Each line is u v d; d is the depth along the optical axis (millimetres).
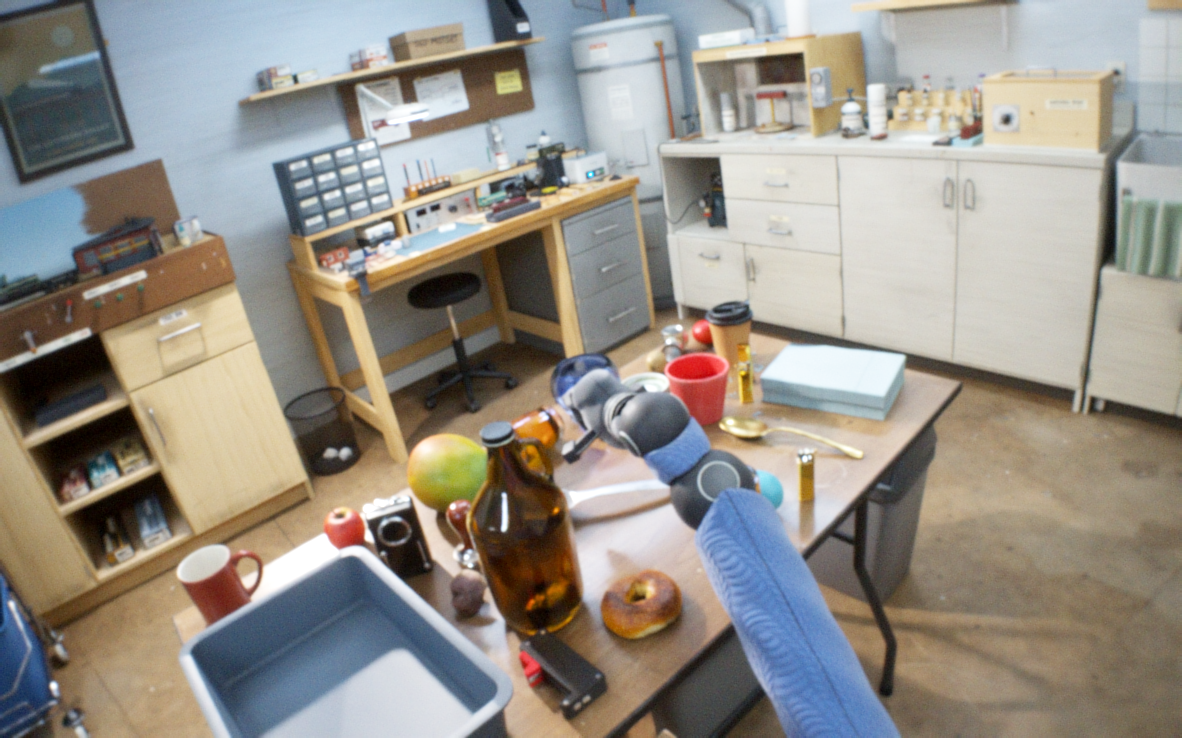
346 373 3172
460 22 2988
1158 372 1854
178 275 2070
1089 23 2092
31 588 1911
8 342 1767
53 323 1846
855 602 1643
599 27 3225
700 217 3477
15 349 1784
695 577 852
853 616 1603
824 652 576
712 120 3097
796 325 2961
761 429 1119
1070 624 1398
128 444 2228
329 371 3016
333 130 2915
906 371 1213
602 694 711
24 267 2220
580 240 3045
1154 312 1810
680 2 3460
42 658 1641
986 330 2291
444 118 3227
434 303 2844
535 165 3200
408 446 2819
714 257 3138
